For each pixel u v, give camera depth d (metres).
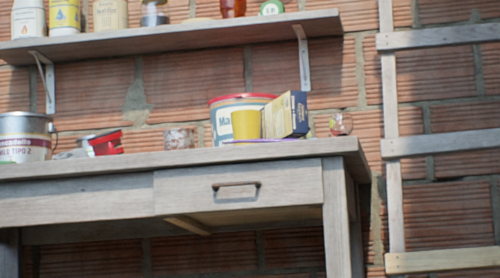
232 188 2.464
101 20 3.004
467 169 2.906
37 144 2.876
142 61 3.117
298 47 3.046
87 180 2.546
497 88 2.932
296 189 2.438
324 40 3.036
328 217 2.426
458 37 2.608
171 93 3.087
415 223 2.904
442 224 2.888
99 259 3.035
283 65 3.044
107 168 2.492
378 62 2.997
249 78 3.060
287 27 2.928
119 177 2.534
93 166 2.499
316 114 3.008
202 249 2.986
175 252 2.998
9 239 3.003
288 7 3.071
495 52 2.947
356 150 2.403
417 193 2.917
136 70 3.125
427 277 2.873
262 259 2.961
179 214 2.498
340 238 2.413
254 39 3.027
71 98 3.134
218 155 2.453
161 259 3.004
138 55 3.129
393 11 3.019
